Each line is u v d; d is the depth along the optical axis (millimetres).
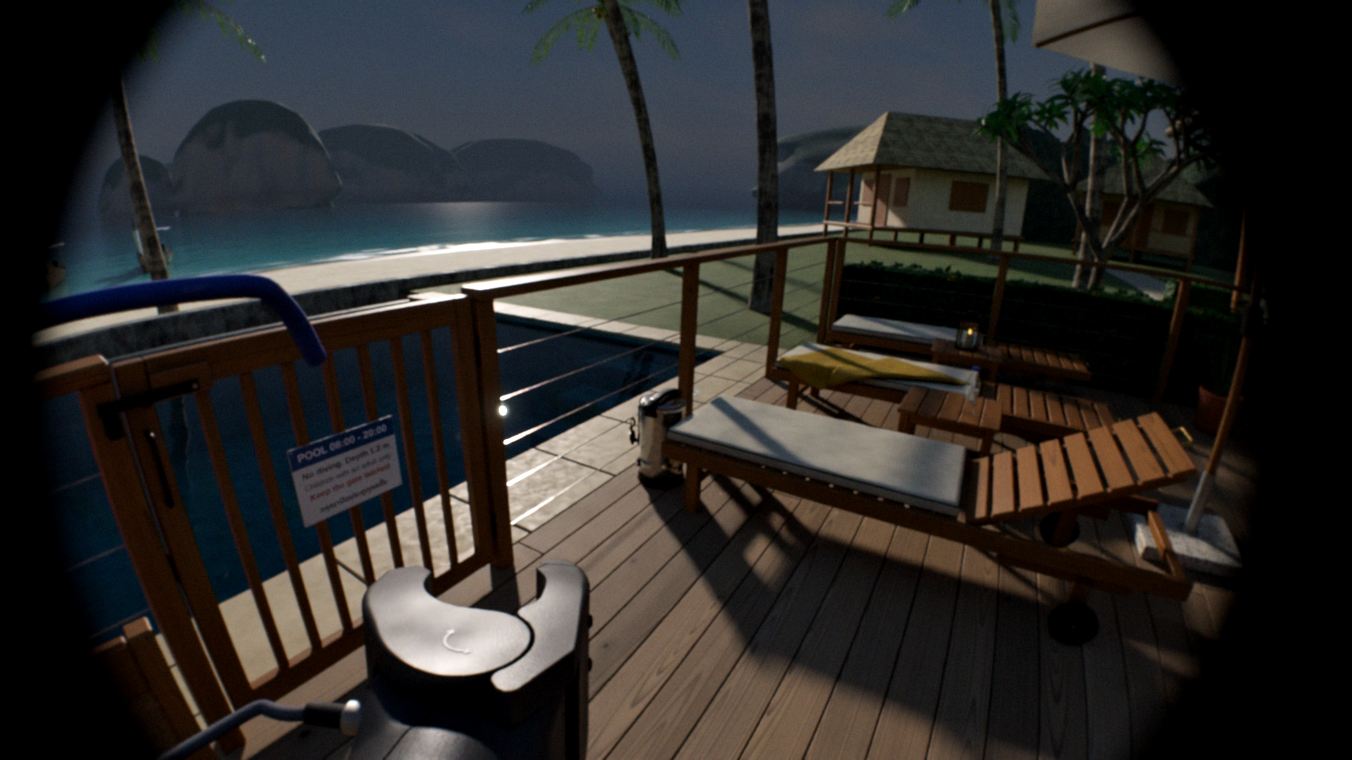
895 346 4251
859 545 2198
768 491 2608
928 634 1714
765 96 6593
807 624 1771
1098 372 4397
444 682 154
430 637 174
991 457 2993
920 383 3035
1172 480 1426
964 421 2374
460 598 1852
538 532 2246
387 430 1509
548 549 2137
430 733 139
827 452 2155
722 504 2486
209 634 1155
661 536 2238
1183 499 2488
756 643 1691
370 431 1464
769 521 2360
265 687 1295
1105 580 1547
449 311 1607
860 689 1512
